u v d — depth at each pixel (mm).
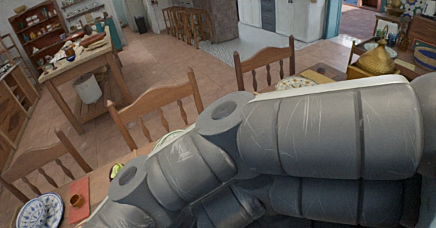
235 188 76
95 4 3834
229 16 3468
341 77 974
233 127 56
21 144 2130
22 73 2794
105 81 2687
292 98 50
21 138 2248
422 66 840
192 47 3721
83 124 2260
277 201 68
